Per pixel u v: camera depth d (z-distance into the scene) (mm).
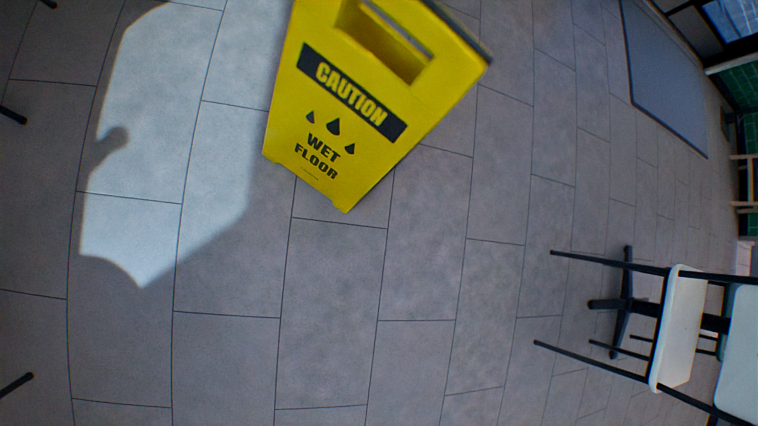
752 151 2025
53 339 552
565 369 1146
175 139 658
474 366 970
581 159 1154
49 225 553
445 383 931
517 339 1036
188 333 673
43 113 536
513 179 1014
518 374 1046
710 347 1918
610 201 1234
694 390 1833
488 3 982
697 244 1675
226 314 706
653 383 643
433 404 917
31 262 535
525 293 1043
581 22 1184
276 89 444
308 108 450
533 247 1053
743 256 2274
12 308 513
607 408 1297
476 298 965
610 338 1265
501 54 999
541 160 1065
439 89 300
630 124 1312
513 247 1017
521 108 1029
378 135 425
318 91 401
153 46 626
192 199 676
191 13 654
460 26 236
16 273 519
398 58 360
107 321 604
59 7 525
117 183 612
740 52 1507
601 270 1215
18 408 501
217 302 699
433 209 903
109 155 603
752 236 2018
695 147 1658
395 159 458
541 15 1083
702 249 1720
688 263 1613
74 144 570
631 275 1236
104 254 603
